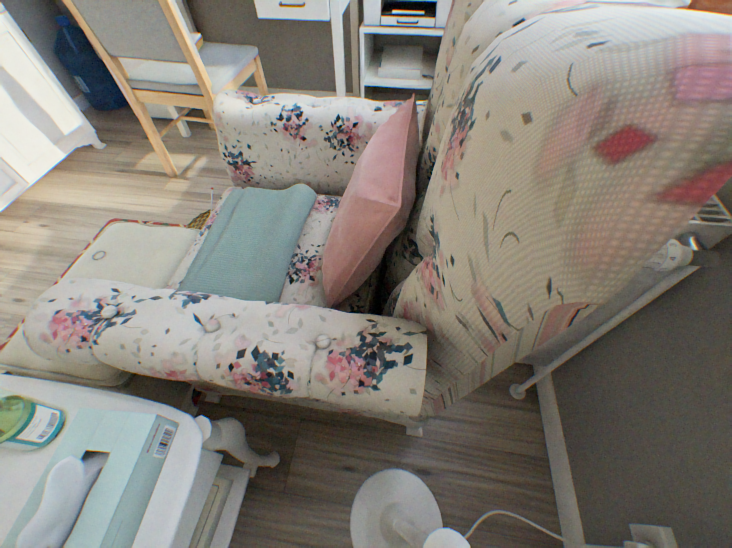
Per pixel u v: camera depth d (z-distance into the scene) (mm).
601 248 264
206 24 1906
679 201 230
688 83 192
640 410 634
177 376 466
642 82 197
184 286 751
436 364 520
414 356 424
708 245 494
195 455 483
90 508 387
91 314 490
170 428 483
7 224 1512
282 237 778
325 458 922
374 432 961
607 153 219
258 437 957
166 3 1046
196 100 1357
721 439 480
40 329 470
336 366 432
